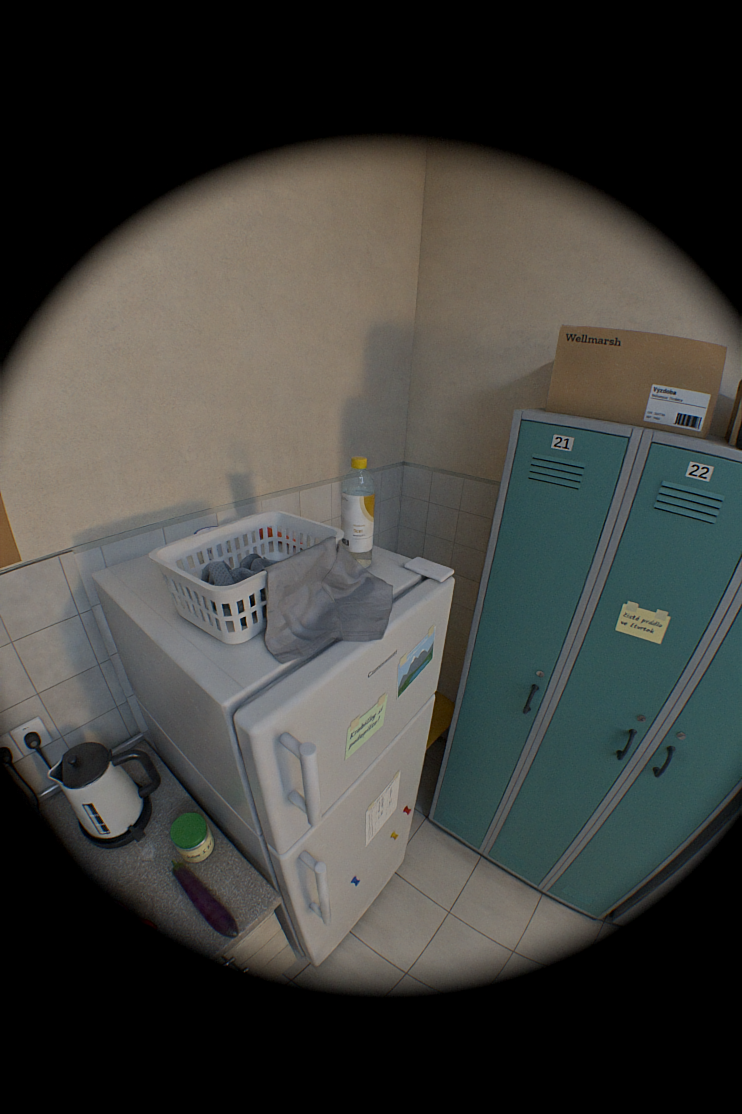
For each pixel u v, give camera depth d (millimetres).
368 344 1256
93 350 653
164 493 878
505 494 937
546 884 1335
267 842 630
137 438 786
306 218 900
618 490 779
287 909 820
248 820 650
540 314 1145
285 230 871
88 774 675
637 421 786
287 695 514
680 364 698
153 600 686
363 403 1336
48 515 687
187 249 713
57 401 634
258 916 656
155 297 706
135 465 802
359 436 1377
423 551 1769
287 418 1097
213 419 916
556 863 1262
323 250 982
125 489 801
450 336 1349
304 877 726
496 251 1144
